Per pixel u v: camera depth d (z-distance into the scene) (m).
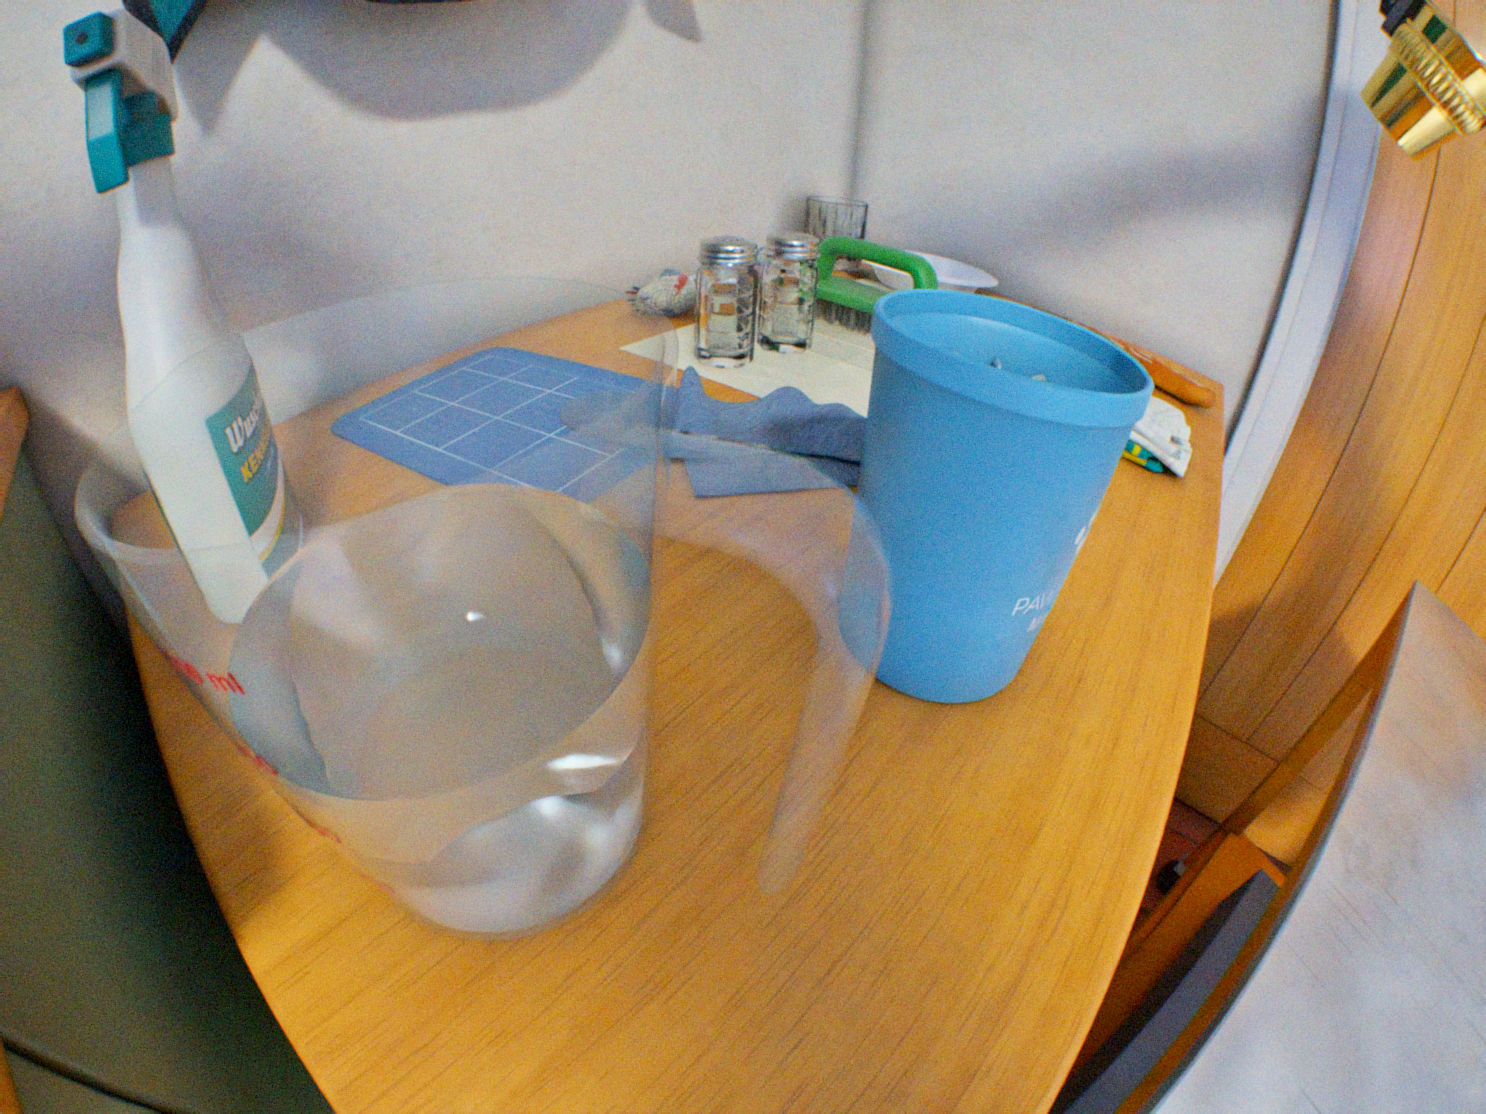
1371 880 0.219
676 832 0.195
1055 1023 0.145
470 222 0.468
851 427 0.391
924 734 0.227
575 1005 0.151
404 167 0.395
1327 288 0.469
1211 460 0.435
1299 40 0.331
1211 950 0.525
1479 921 0.173
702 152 0.614
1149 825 0.194
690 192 0.634
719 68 0.560
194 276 0.184
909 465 0.187
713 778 0.211
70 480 0.295
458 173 0.433
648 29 0.472
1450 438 0.455
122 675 0.308
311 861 0.174
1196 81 0.456
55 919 0.097
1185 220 0.568
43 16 0.117
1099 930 0.166
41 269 0.216
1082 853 0.187
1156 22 0.440
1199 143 0.501
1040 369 0.219
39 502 0.253
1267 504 0.710
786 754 0.219
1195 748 0.960
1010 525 0.179
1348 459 0.589
